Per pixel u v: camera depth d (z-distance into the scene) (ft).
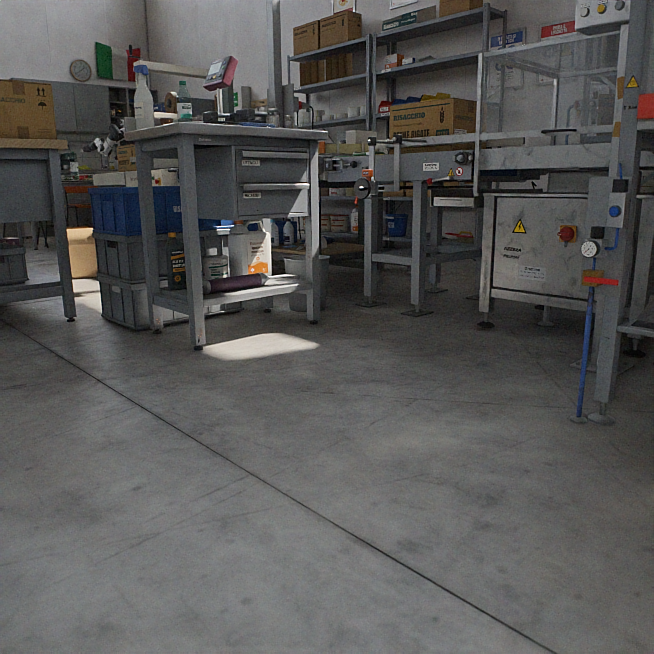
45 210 8.738
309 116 20.150
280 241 13.049
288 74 20.007
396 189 8.837
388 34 16.565
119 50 28.099
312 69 19.370
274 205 7.877
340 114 18.882
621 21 5.623
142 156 7.682
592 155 6.838
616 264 4.680
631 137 4.433
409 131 9.426
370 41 17.159
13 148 8.175
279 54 14.671
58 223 8.759
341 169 9.997
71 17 26.339
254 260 8.735
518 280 7.900
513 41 14.909
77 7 26.433
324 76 19.772
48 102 8.378
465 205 8.313
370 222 9.721
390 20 16.873
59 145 8.477
